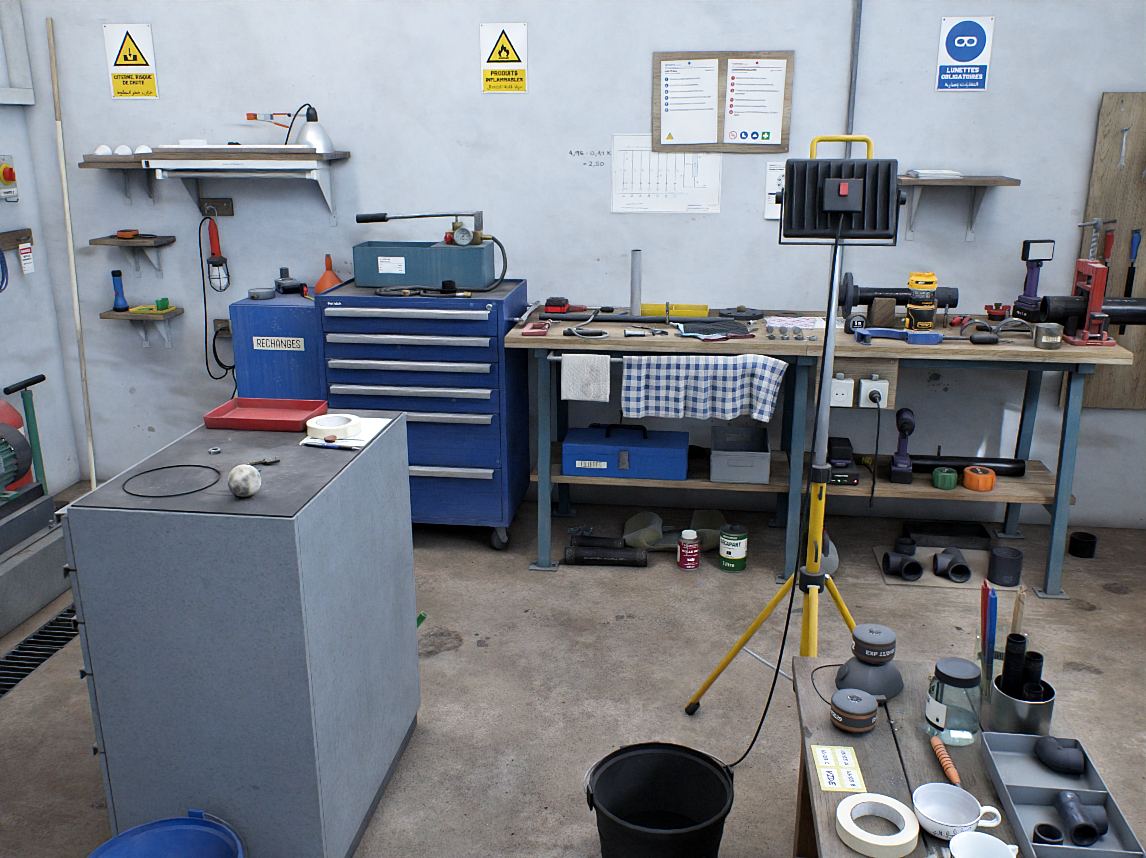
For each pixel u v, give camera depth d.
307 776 1.988
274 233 4.142
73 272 4.201
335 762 2.086
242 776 2.009
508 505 3.712
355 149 3.999
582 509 4.239
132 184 4.160
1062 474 3.370
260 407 2.489
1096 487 4.006
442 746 2.643
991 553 3.546
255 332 3.806
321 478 2.021
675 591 3.505
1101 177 3.644
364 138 3.982
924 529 3.983
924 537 3.852
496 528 3.788
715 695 2.874
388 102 3.929
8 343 4.084
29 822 2.360
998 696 1.773
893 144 3.736
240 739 1.983
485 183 3.971
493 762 2.577
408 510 2.543
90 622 1.949
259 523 1.838
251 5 3.890
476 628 3.253
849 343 3.311
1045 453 3.993
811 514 2.401
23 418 4.191
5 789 2.477
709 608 3.383
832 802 1.621
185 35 3.956
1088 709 2.804
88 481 4.574
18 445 3.447
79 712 2.797
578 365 3.341
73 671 3.004
